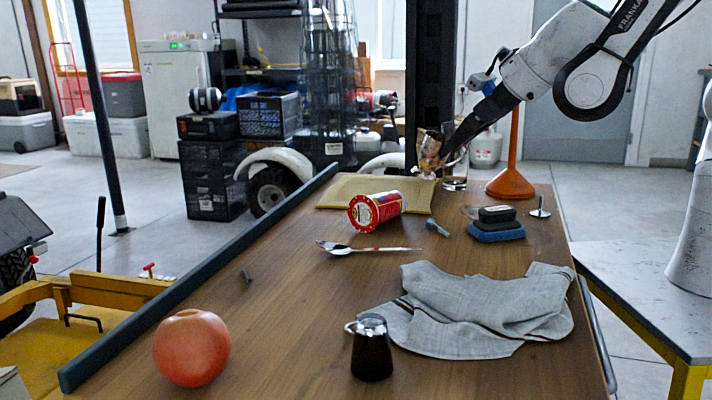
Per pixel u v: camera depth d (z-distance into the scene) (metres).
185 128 3.213
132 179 4.453
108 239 3.122
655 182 3.932
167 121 4.852
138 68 5.581
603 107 0.729
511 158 1.074
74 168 4.901
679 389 0.712
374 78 4.721
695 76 4.054
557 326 0.583
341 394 0.500
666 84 4.132
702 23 3.931
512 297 0.630
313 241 0.873
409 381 0.516
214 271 0.758
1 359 1.504
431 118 1.445
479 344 0.570
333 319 0.632
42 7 5.709
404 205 0.958
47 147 5.923
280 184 3.101
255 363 0.551
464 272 0.745
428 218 0.964
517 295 0.634
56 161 5.212
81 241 3.103
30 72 6.076
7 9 5.886
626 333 2.013
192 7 5.178
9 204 1.938
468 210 0.996
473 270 0.750
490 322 0.570
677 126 4.203
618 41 0.702
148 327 0.620
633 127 4.293
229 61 4.954
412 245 0.844
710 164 0.809
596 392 0.492
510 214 0.858
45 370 1.447
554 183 4.002
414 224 0.936
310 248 0.844
